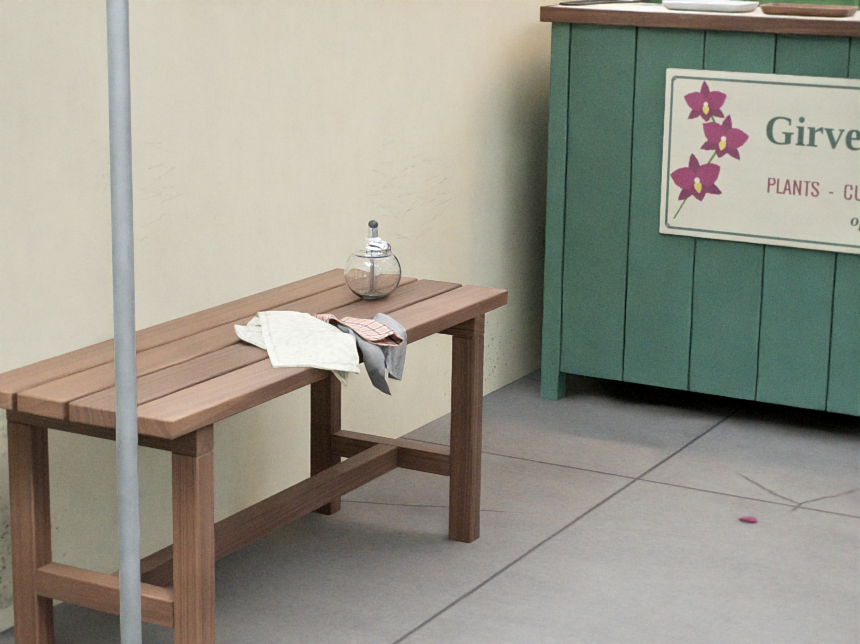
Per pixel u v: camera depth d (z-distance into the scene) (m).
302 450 3.618
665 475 3.727
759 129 3.901
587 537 3.358
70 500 3.002
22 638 2.755
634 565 3.221
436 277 4.022
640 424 4.085
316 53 3.489
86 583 2.673
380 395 3.866
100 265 2.997
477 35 4.054
